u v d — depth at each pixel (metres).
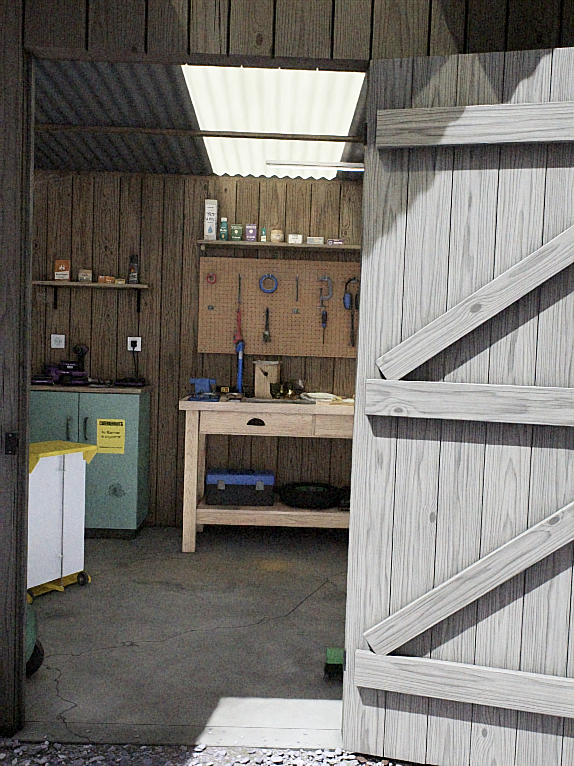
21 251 2.079
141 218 4.546
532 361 1.935
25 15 2.025
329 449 4.620
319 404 4.049
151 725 2.235
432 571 2.024
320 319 4.550
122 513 4.241
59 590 3.327
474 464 1.984
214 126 3.699
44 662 2.641
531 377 1.937
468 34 2.044
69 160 4.350
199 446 4.498
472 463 1.985
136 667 2.626
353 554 2.078
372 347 2.039
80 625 2.992
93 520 4.241
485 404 1.948
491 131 1.914
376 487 2.053
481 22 2.042
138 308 4.549
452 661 2.021
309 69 2.131
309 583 3.619
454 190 1.965
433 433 2.007
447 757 2.036
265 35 2.036
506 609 1.979
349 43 2.042
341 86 3.135
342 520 4.102
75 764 2.013
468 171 1.954
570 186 1.893
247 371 4.588
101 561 3.859
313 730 2.238
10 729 2.154
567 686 1.928
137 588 3.460
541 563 1.951
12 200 2.052
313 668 2.668
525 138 1.894
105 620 3.054
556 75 1.890
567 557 1.934
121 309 4.555
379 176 2.013
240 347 4.240
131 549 4.098
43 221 4.520
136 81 3.152
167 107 3.415
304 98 3.280
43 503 3.254
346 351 4.563
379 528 2.056
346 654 2.096
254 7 2.032
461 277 1.971
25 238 2.105
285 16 2.034
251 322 4.546
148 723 2.246
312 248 4.418
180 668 2.631
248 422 4.050
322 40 2.039
